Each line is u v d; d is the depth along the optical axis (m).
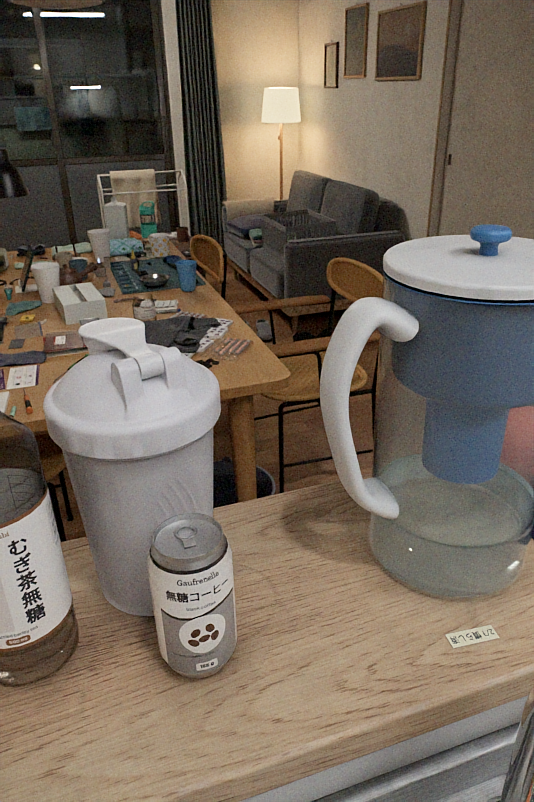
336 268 2.326
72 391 0.387
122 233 2.738
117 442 0.370
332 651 0.426
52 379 1.503
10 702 0.394
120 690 0.401
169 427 0.376
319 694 0.396
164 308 1.952
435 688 0.398
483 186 3.073
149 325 1.731
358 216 3.660
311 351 1.933
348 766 0.439
